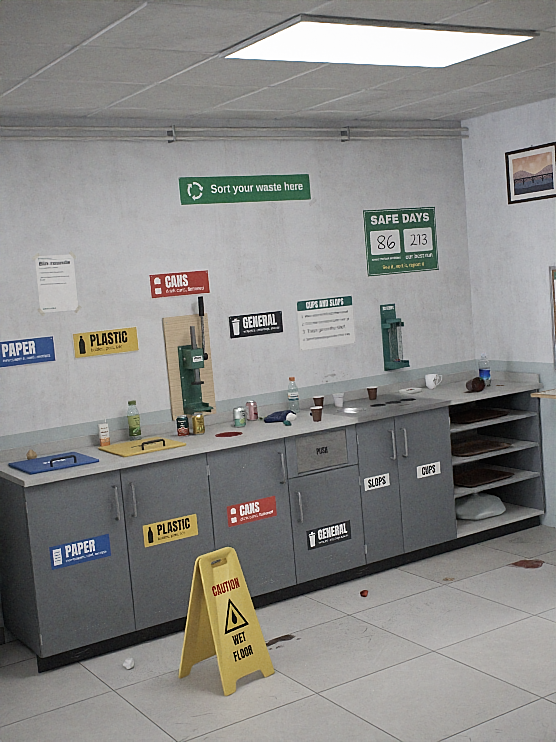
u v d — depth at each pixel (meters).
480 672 4.336
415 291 6.556
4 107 4.808
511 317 6.528
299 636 4.926
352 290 6.280
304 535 5.442
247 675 4.508
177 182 5.593
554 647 4.540
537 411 6.394
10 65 3.926
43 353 5.219
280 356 6.015
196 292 5.682
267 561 5.322
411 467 5.828
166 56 3.986
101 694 4.445
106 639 4.921
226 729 4.000
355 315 6.302
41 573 4.654
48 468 4.739
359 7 3.477
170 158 5.563
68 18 3.306
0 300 5.092
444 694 4.150
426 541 5.916
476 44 4.182
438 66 4.593
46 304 5.220
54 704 4.381
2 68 3.968
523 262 6.378
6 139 5.005
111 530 4.831
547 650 4.512
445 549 6.094
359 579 5.723
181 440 5.305
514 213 6.390
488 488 6.203
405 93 5.376
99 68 4.107
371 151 6.308
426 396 6.180
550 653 4.477
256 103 5.286
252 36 3.798
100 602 4.819
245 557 5.247
